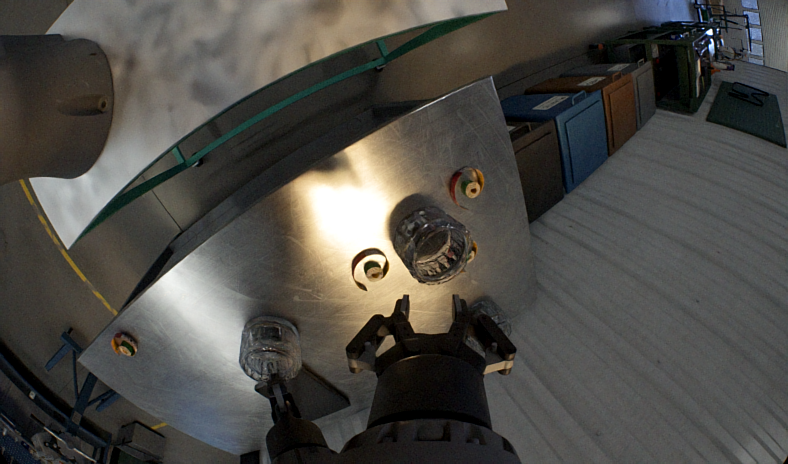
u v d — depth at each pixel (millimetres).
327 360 568
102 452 1133
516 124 998
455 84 1315
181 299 392
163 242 1091
